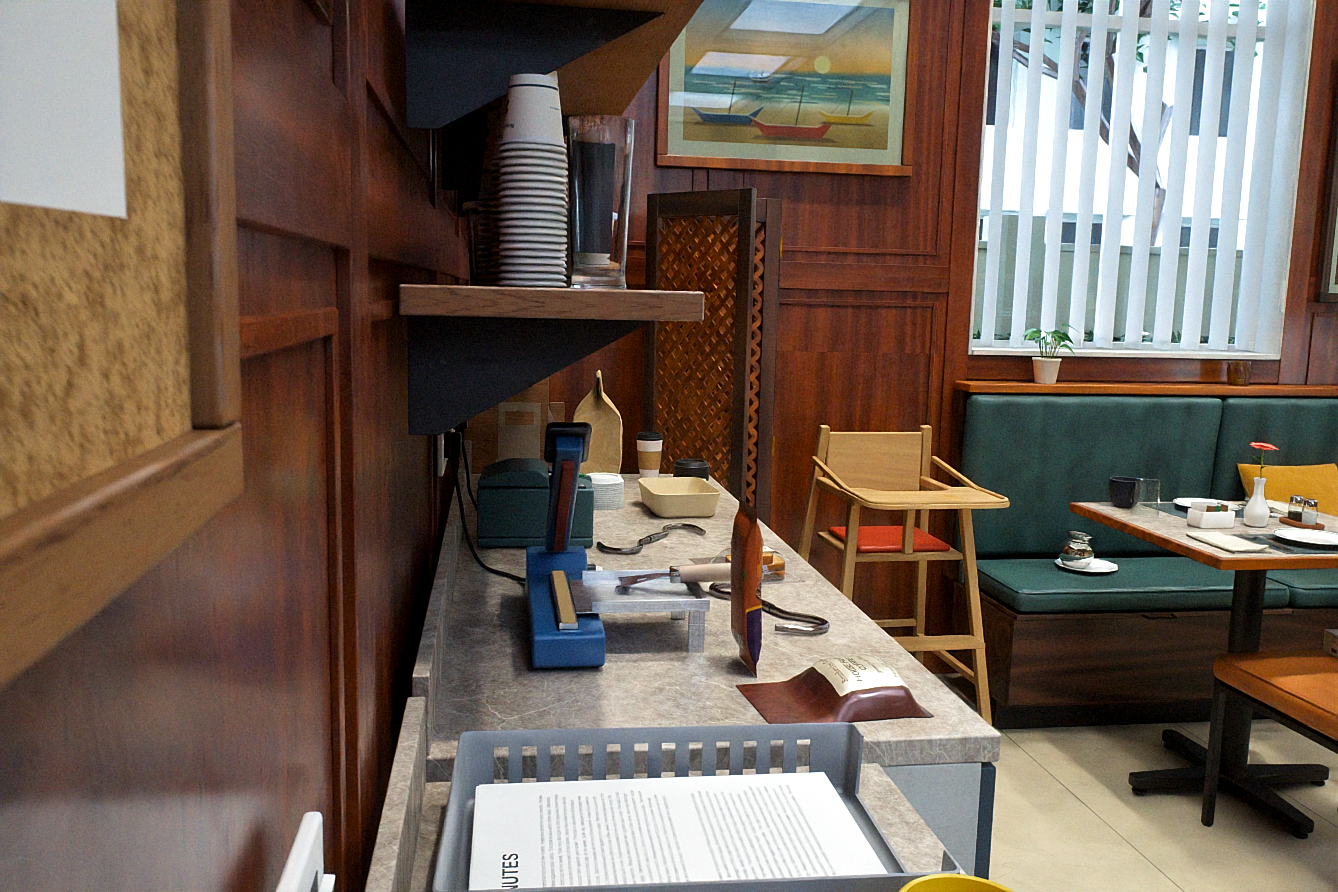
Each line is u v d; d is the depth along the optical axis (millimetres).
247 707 446
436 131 1592
